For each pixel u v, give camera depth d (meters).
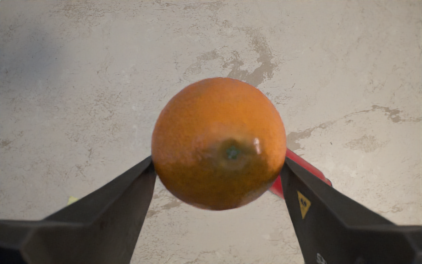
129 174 0.102
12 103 0.406
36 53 0.409
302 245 0.099
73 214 0.074
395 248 0.051
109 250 0.082
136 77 0.408
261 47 0.410
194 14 0.411
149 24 0.411
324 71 0.409
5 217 0.399
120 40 0.410
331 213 0.077
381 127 0.406
